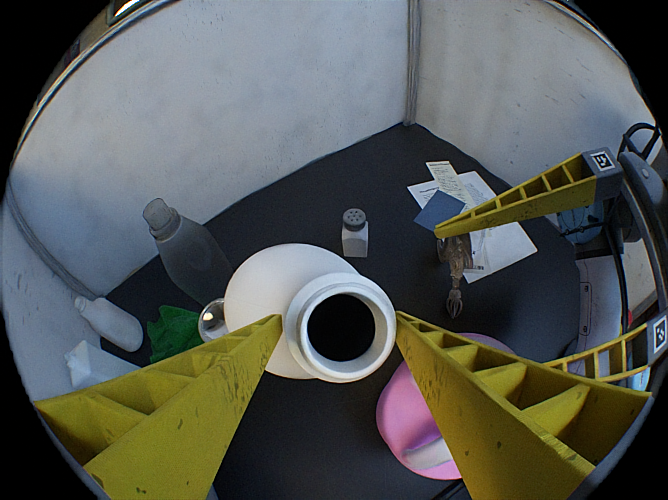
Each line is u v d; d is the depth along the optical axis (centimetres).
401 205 60.8
